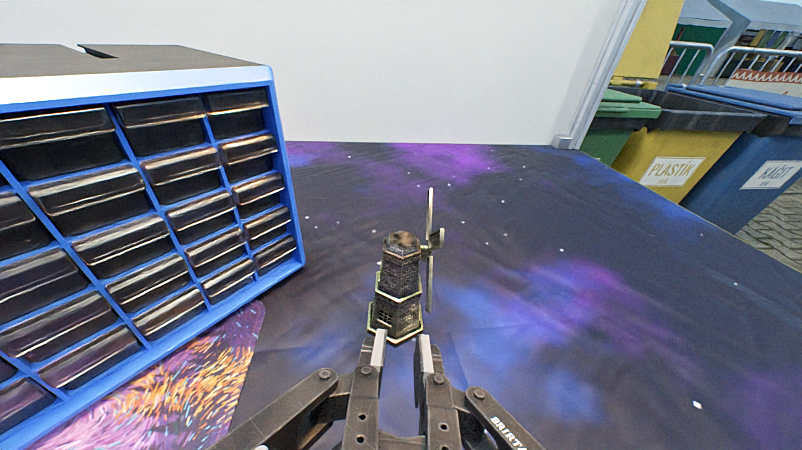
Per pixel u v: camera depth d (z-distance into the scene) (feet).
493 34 2.382
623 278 1.428
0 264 0.589
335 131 2.640
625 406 0.928
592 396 0.945
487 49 2.441
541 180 2.319
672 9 4.891
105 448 0.740
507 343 1.081
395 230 1.614
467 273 1.374
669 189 4.596
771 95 4.669
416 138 2.804
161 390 0.857
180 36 2.071
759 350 1.143
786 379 1.050
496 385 0.950
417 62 2.412
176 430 0.781
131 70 0.641
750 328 1.230
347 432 0.324
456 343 1.065
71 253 0.666
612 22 2.467
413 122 2.707
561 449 0.818
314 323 1.089
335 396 0.416
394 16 2.201
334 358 0.984
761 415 0.939
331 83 2.402
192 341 0.988
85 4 1.903
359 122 2.626
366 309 1.159
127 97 0.608
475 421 0.415
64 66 0.619
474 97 2.661
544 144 3.075
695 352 1.112
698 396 0.973
